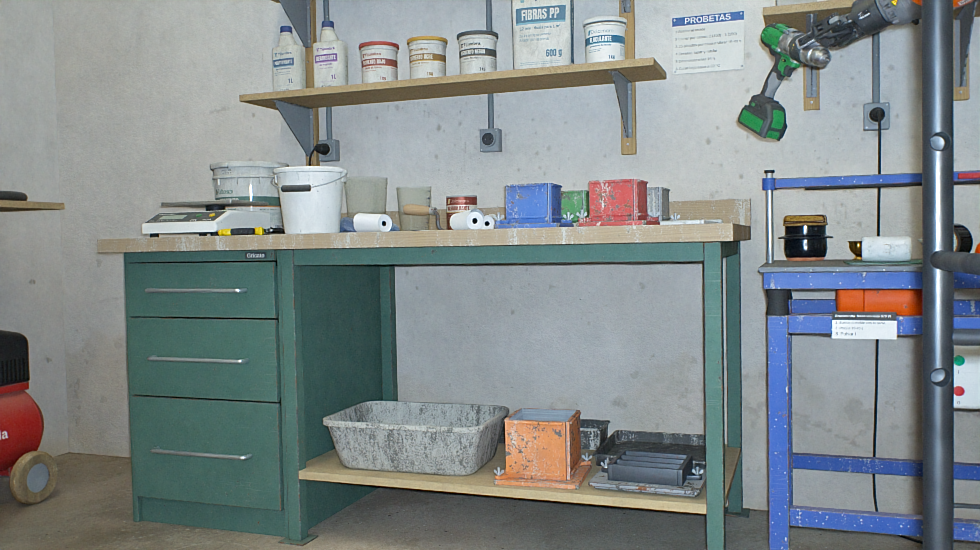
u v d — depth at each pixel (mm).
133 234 3385
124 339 3421
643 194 2138
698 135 2639
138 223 3375
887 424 2491
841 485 2540
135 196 3375
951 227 898
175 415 2536
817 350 2548
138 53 3343
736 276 2550
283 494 2457
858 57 2479
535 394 2850
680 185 2664
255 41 3161
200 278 2487
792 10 2267
